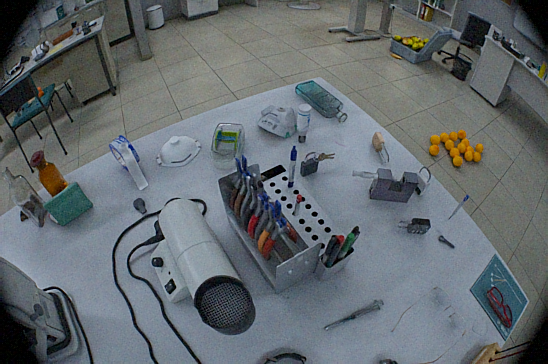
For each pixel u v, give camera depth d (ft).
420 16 12.882
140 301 1.514
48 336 1.004
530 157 6.056
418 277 1.635
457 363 1.191
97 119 6.680
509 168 5.691
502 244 4.298
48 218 1.844
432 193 2.075
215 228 1.879
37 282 1.451
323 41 9.522
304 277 1.655
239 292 1.253
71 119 6.627
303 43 9.314
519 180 5.423
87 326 1.333
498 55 6.354
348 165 2.247
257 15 11.608
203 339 1.399
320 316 1.509
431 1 11.689
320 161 2.269
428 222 1.750
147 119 6.535
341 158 2.294
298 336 1.431
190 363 1.292
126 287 1.563
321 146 2.377
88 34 5.341
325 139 2.432
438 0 11.048
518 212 4.776
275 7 12.606
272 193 1.745
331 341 1.405
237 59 8.424
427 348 1.308
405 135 6.232
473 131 6.552
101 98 7.384
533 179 5.462
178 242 1.327
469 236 1.806
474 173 5.528
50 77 6.102
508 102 8.111
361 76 7.885
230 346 1.383
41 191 2.028
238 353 1.357
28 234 1.712
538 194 5.108
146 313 1.468
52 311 1.195
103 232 1.811
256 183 1.447
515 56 5.641
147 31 11.169
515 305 1.353
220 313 1.182
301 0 12.204
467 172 5.542
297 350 1.375
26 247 1.627
